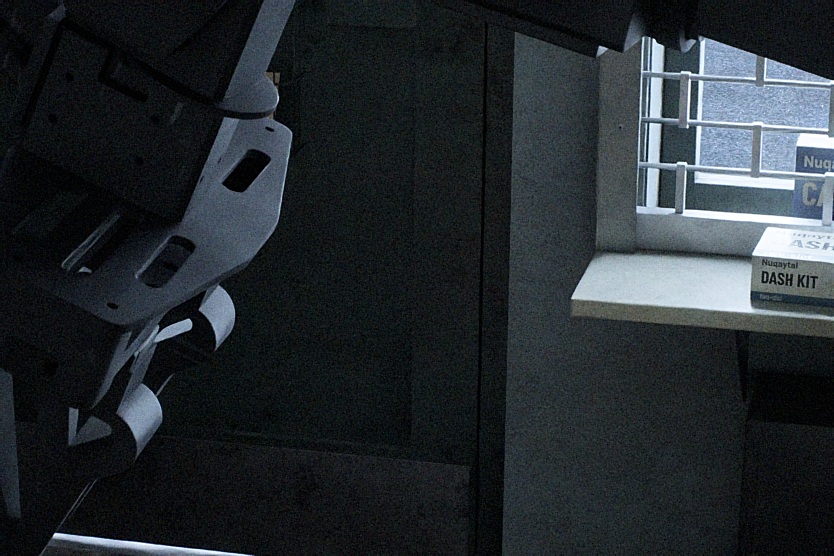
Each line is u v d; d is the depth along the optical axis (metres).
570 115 3.152
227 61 0.552
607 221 3.104
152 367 0.630
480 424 3.368
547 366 3.269
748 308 2.892
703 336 3.204
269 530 3.496
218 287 0.639
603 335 3.237
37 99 0.568
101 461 0.568
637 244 3.127
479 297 3.310
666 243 3.118
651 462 3.277
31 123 0.570
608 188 3.090
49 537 0.595
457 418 3.373
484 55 3.202
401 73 3.250
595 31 0.487
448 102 3.233
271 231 0.592
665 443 3.264
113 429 0.564
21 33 0.574
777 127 3.049
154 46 0.543
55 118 0.571
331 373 3.412
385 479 3.427
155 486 3.518
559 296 3.234
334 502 3.458
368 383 3.404
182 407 3.484
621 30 0.485
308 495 3.464
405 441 3.418
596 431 3.282
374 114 3.277
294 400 3.439
